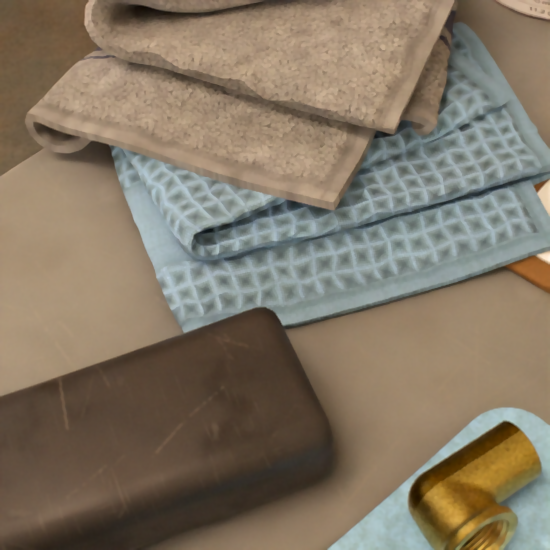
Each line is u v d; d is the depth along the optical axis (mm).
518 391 346
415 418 344
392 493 323
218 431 311
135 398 322
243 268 382
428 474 307
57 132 439
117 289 393
